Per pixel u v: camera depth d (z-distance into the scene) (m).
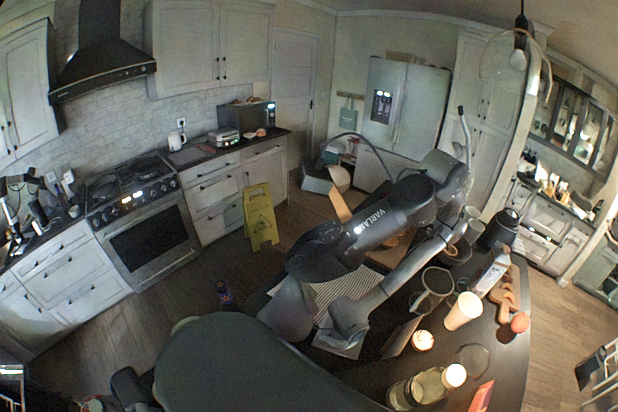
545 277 1.609
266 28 1.637
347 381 0.439
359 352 0.503
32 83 0.380
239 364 0.134
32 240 0.565
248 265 1.854
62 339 0.738
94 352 0.826
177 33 1.084
